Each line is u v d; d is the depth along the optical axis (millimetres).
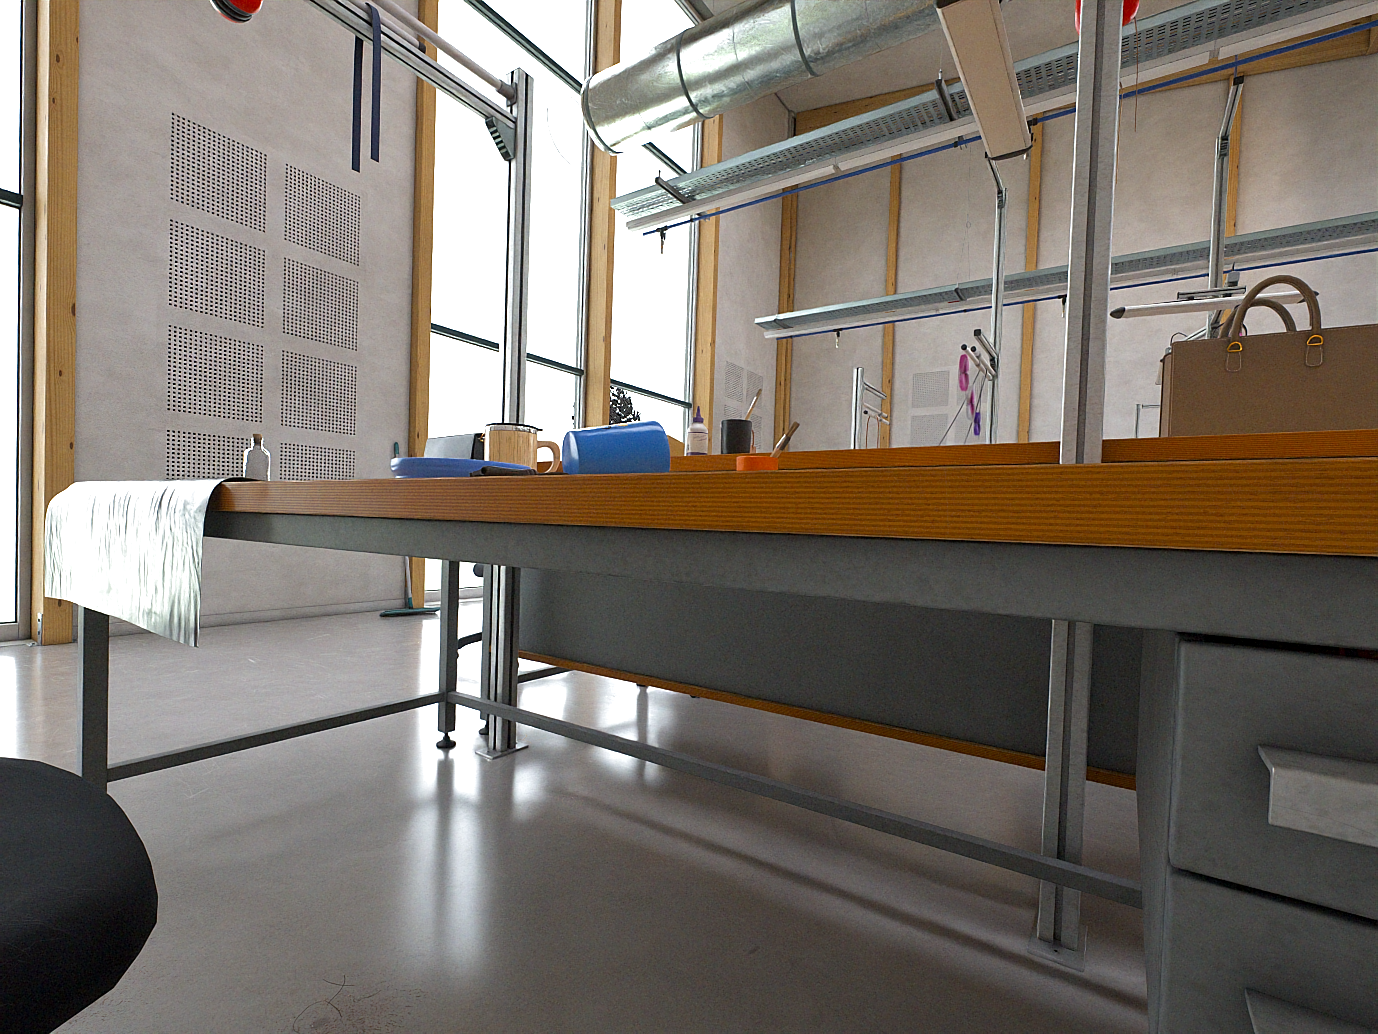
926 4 3723
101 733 1313
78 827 458
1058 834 1132
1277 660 281
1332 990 271
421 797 1638
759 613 1569
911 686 1364
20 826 455
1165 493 295
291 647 3377
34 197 3305
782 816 1598
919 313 6853
